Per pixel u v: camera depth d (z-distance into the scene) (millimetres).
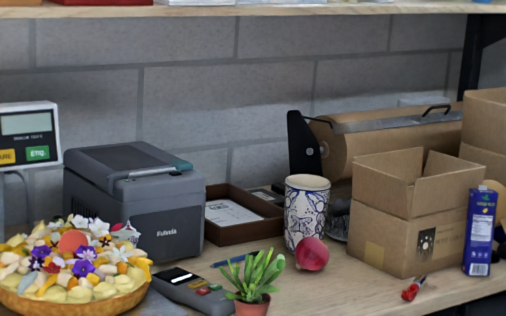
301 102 2209
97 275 1288
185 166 1648
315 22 2173
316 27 2179
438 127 2132
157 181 1578
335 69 2251
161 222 1596
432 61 2467
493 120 1878
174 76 1963
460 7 2038
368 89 2341
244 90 2091
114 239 1396
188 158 2042
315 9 1775
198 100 2018
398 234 1632
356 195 1706
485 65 2551
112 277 1285
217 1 1643
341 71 2266
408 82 2429
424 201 1618
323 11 1789
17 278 1275
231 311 1442
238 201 1988
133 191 1549
